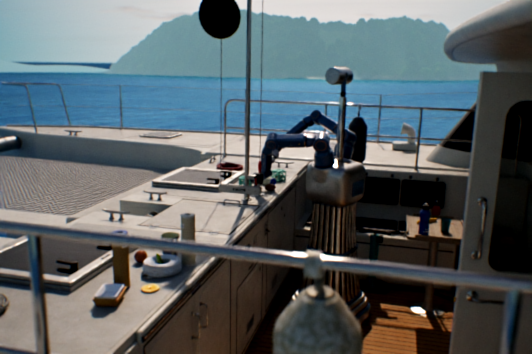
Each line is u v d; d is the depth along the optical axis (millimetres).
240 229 2905
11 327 1761
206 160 4979
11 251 2429
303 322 951
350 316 985
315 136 3350
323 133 3353
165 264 2219
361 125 4657
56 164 5990
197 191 3737
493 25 1667
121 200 3449
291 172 4515
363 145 4706
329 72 3323
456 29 2370
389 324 3732
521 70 4540
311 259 861
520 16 1379
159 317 1891
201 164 4770
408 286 4412
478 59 4359
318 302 961
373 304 4043
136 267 2310
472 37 2111
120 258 2036
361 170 3468
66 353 1613
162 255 2319
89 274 2167
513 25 1504
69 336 1714
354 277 3628
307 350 930
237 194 3683
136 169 5828
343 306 983
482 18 1780
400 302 4092
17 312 1867
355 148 4699
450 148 5093
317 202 3489
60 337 1706
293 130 3881
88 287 2091
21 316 1838
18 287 2073
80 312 1880
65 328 1764
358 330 983
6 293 2016
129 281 2089
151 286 2101
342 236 3466
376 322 3756
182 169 4308
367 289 4279
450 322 3788
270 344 3416
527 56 3348
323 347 927
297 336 944
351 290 3594
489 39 2177
